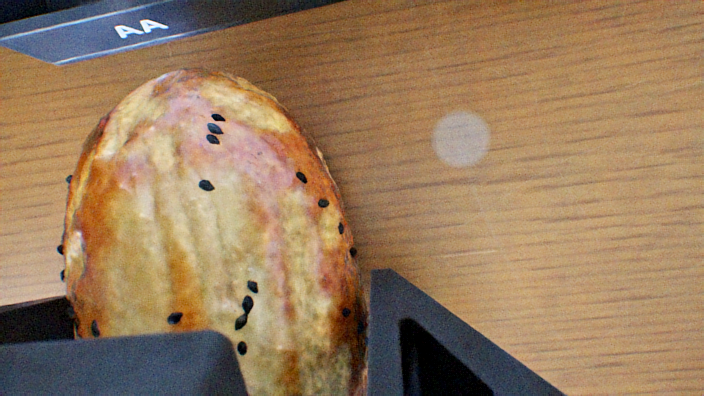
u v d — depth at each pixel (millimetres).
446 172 108
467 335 70
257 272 76
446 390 73
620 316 103
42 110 119
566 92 104
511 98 106
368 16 109
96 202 81
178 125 82
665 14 102
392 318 77
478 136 107
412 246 109
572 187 104
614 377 104
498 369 63
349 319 85
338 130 110
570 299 105
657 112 102
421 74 108
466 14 107
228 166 79
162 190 78
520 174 106
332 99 110
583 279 104
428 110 108
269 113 88
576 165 104
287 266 79
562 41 104
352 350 85
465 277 107
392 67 109
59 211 119
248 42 113
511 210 106
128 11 96
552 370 105
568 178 105
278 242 78
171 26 106
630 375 103
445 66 107
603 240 104
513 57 106
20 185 120
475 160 107
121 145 83
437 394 77
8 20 102
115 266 76
